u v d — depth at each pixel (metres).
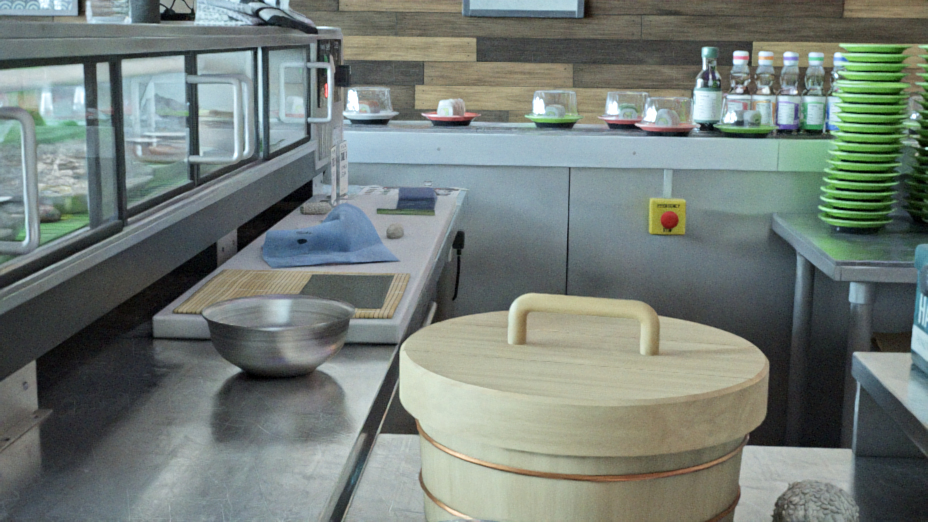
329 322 1.179
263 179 1.871
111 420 1.070
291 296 1.301
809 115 2.989
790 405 2.861
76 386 1.169
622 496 0.825
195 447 1.004
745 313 2.918
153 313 1.471
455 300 2.955
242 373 1.221
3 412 1.021
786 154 2.834
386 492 0.980
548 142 2.862
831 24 5.097
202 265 1.710
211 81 1.538
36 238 0.918
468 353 0.909
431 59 5.226
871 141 2.491
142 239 1.285
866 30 5.093
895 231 2.595
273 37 1.898
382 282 1.519
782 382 2.943
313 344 1.179
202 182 1.623
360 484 0.997
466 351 0.915
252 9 1.941
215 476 0.940
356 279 1.537
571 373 0.860
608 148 2.856
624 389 0.823
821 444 2.964
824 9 5.089
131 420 1.070
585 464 0.818
